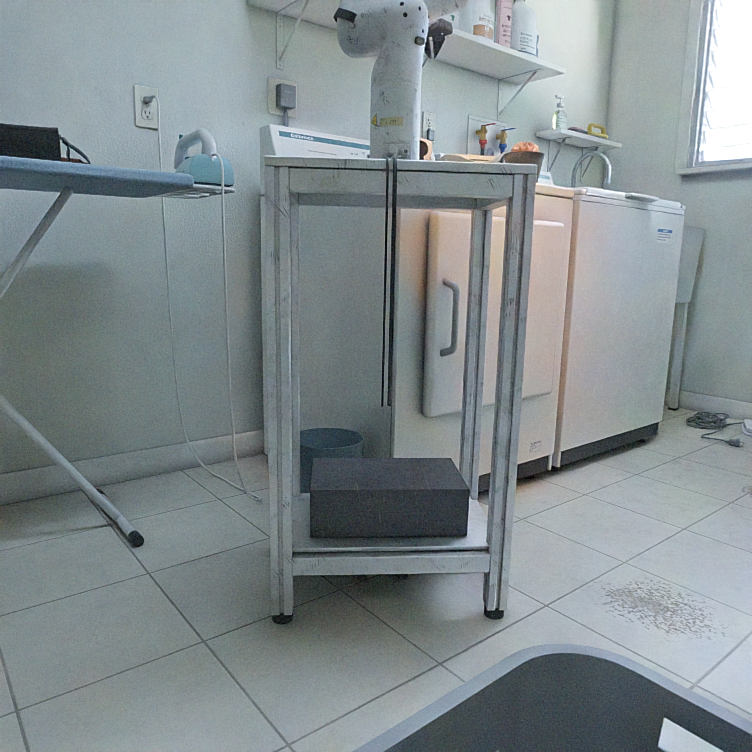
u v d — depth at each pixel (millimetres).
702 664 1061
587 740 659
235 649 1082
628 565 1415
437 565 1159
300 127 2075
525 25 2351
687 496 1848
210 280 1967
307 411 1822
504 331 1079
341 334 1640
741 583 1338
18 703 932
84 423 1797
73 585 1277
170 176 1359
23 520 1584
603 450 2178
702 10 2737
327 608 1218
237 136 1942
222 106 1895
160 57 1756
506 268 1068
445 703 584
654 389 2319
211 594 1259
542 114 2838
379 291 1493
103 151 1705
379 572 1154
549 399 1897
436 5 1485
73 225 1690
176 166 1606
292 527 1159
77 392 1770
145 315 1856
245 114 1946
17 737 865
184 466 2005
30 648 1066
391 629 1153
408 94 1096
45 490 1748
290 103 1992
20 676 993
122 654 1059
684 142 2857
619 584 1329
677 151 2888
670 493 1870
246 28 1899
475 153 2606
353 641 1113
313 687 990
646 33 2949
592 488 1902
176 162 1603
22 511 1639
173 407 1960
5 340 1632
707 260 2847
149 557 1407
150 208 1812
